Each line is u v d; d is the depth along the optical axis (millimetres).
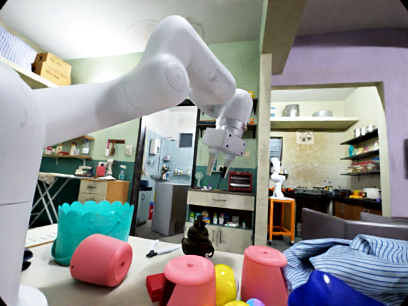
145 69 250
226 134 411
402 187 1871
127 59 2930
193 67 317
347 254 315
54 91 261
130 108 308
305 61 2289
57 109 256
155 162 4732
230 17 2171
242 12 2095
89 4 2135
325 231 1591
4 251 132
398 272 224
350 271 269
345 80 2150
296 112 3748
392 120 1981
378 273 240
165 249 514
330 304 173
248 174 2087
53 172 2933
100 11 2219
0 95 127
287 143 4115
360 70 2129
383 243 297
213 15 2162
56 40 2774
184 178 5061
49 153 2883
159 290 313
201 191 2000
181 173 5009
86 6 2164
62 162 2921
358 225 1365
